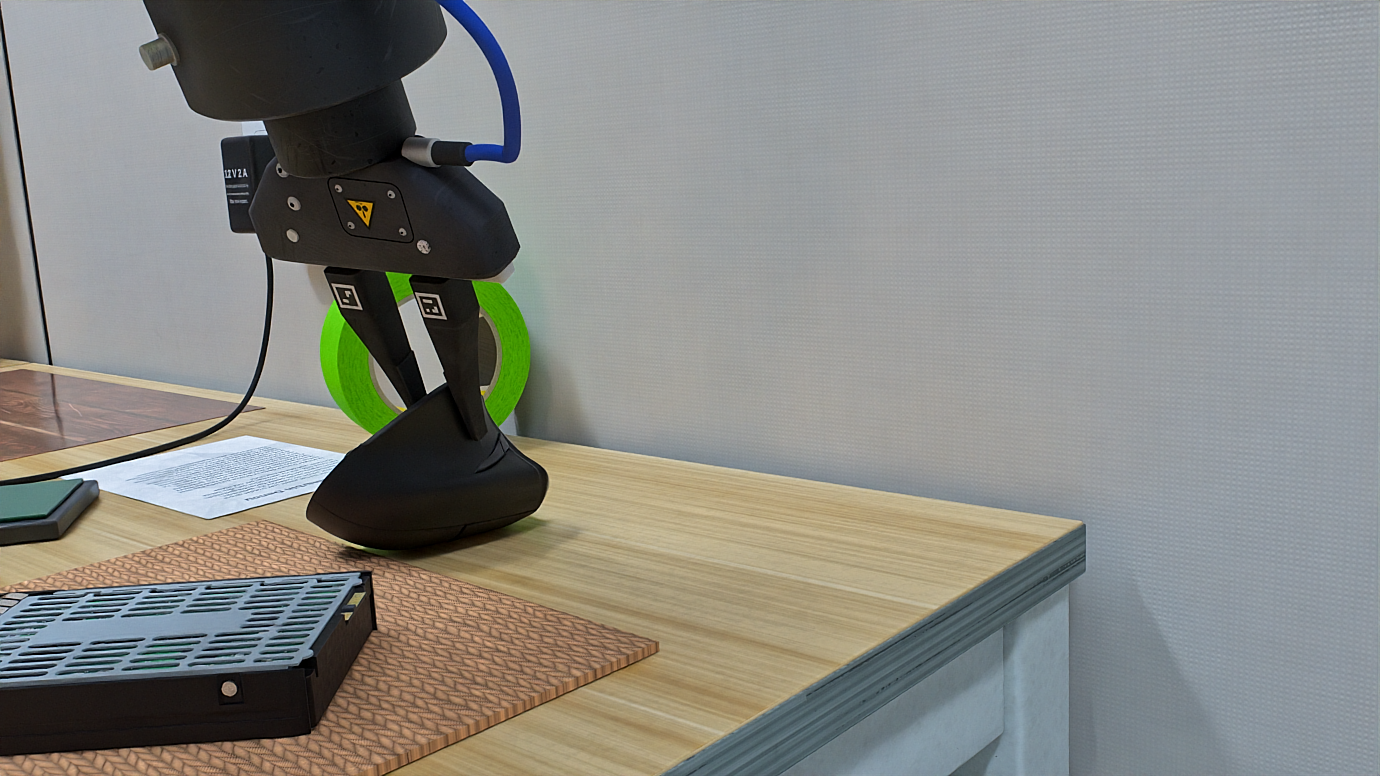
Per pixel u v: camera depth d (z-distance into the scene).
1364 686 0.526
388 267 0.516
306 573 0.547
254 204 0.531
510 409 0.797
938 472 0.641
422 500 0.550
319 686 0.397
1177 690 0.579
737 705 0.404
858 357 0.661
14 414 0.994
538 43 0.772
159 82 1.069
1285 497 0.534
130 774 0.369
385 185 0.489
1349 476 0.516
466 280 0.529
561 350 0.805
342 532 0.551
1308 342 0.518
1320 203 0.506
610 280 0.767
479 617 0.482
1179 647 0.575
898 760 0.489
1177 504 0.564
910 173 0.623
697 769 0.375
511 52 0.789
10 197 1.298
